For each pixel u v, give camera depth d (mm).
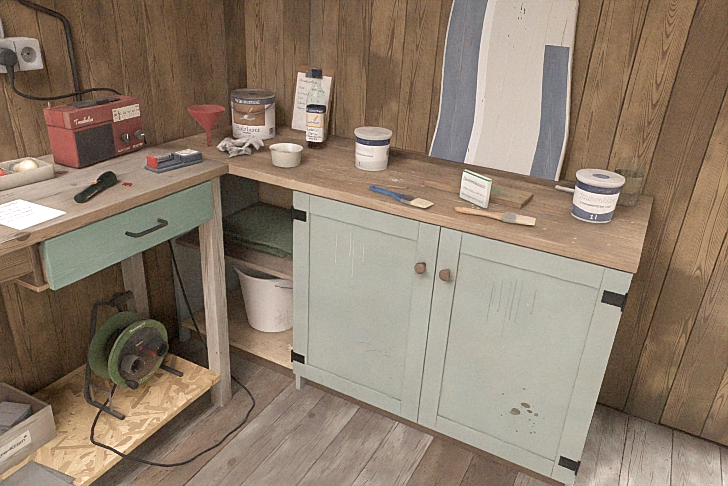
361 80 2059
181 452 1754
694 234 1725
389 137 1790
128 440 1603
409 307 1665
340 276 1747
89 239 1279
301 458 1757
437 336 1648
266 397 1998
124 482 1644
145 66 1842
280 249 1988
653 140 1687
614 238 1420
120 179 1456
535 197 1665
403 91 1998
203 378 1860
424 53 1915
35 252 1201
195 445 1782
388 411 1845
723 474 1807
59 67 1591
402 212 1547
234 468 1709
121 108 1589
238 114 2025
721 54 1540
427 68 1929
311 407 1965
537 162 1780
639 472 1790
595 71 1694
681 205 1714
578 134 1777
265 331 2188
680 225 1734
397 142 2079
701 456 1870
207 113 1849
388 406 1837
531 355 1532
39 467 1497
